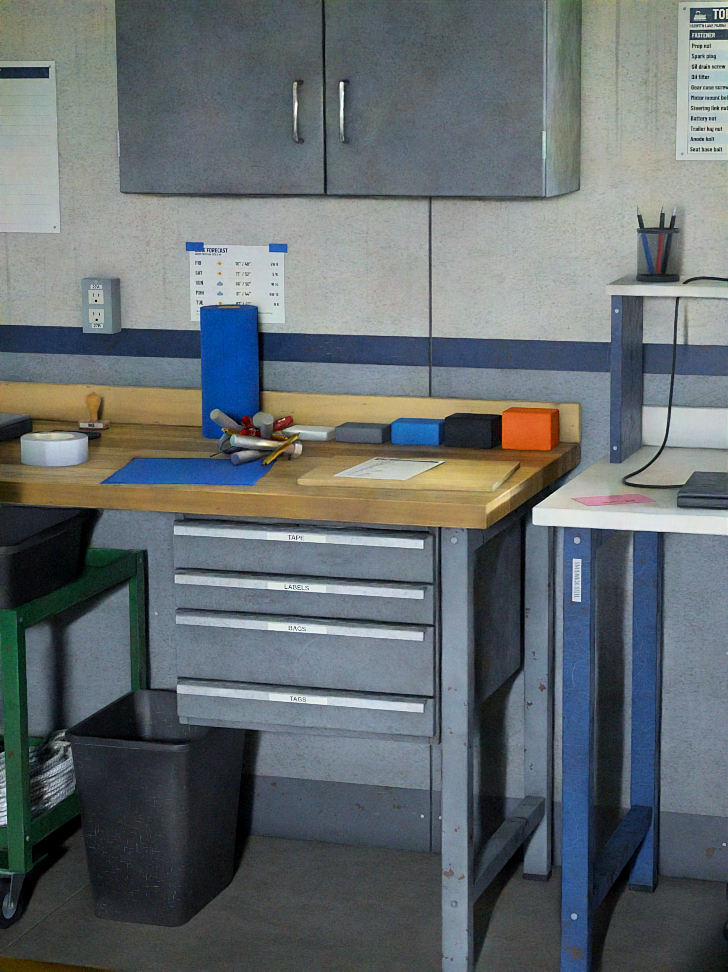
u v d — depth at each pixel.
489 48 4.384
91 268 5.036
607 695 4.839
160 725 4.886
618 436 4.474
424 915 4.656
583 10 4.621
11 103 5.026
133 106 4.622
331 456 4.591
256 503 4.205
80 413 5.059
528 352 4.770
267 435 4.522
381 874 4.894
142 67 4.603
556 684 4.870
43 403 5.082
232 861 4.831
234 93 4.554
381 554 4.176
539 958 4.428
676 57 4.580
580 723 4.129
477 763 4.953
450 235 4.780
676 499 4.109
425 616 4.170
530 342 4.765
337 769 5.054
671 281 4.458
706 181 4.602
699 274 4.637
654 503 4.072
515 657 4.729
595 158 4.662
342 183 4.516
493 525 4.319
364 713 4.237
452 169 4.445
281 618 4.255
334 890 4.801
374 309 4.856
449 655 4.183
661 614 4.776
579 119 4.645
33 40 4.990
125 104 4.627
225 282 4.946
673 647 4.779
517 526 4.694
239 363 4.785
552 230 4.713
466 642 4.169
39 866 4.960
